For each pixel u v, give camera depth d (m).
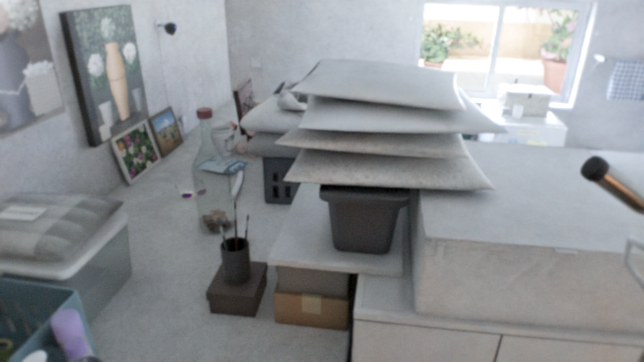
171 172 1.923
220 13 2.754
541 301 0.809
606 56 3.457
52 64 1.331
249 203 1.670
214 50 2.710
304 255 1.013
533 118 3.374
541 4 3.479
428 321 0.844
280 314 1.076
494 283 0.806
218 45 2.767
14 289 0.925
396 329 0.865
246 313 1.105
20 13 1.189
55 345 0.990
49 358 0.815
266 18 3.739
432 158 0.952
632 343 0.797
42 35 1.279
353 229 0.982
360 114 0.872
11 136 1.237
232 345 1.023
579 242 0.765
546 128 3.197
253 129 1.584
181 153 2.130
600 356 0.822
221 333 1.057
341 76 0.928
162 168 1.962
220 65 2.830
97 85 1.562
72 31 1.409
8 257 0.971
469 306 0.834
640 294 0.765
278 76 3.952
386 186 0.925
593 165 0.355
